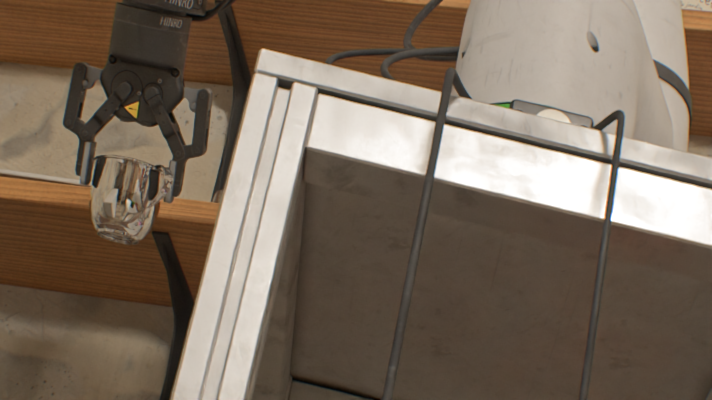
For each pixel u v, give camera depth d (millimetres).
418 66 2429
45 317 2418
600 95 1267
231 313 1021
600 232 1071
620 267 1171
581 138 1083
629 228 1061
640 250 1077
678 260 1076
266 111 1075
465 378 1337
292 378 1398
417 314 1277
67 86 2600
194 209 2217
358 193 1094
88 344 2389
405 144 1074
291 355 1368
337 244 1225
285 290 1208
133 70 1779
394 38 2392
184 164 1791
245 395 992
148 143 2532
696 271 1082
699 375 1259
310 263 1253
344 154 1068
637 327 1226
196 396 989
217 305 1015
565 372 1297
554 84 1257
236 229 1037
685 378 1267
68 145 2549
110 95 1783
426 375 1347
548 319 1244
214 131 2527
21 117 2584
